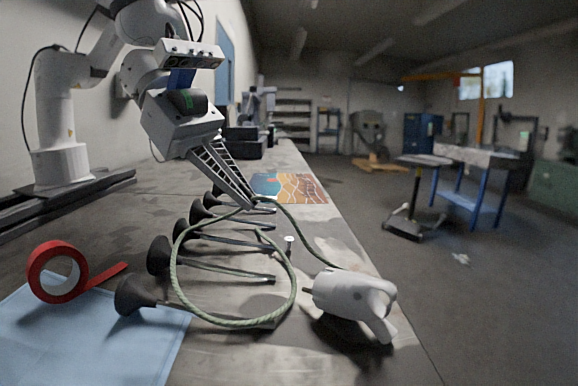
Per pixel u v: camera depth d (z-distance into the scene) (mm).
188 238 235
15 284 119
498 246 1433
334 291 134
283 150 1134
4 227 174
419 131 6212
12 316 87
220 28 1925
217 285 181
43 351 75
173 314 141
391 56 6629
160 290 166
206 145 266
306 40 6047
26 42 273
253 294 173
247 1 3394
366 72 6857
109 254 205
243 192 247
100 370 81
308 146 7541
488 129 4226
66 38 387
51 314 106
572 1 1206
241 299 166
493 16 2572
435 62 4819
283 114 7296
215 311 151
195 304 156
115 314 128
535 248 1250
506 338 615
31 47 290
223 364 106
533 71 2614
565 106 2040
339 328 135
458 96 5268
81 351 88
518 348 534
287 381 96
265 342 125
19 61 269
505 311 774
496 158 1521
